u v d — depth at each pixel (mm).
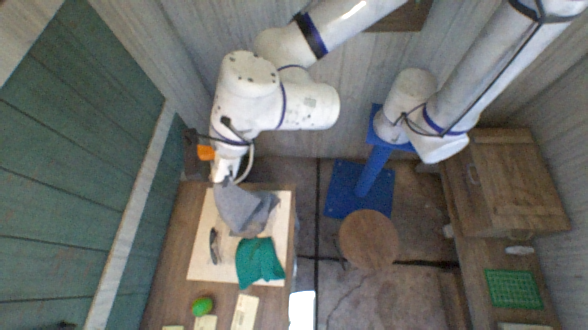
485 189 1225
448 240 1822
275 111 454
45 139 570
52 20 580
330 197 2006
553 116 1263
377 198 1978
